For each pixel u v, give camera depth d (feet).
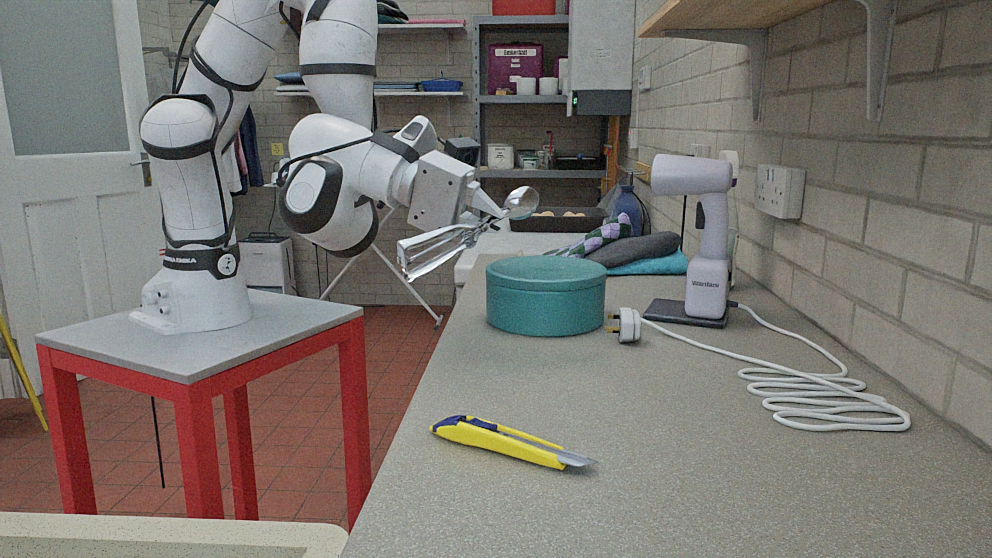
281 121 13.720
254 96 13.636
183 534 1.986
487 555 1.589
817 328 3.354
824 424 2.284
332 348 11.670
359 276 14.392
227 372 3.219
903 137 2.637
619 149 11.816
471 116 13.454
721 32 4.252
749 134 4.553
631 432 2.222
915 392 2.528
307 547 1.927
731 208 4.947
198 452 3.109
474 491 1.865
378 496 1.840
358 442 4.212
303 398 9.552
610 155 11.217
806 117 3.590
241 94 3.566
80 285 10.049
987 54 2.154
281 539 1.962
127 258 10.720
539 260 3.623
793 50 3.790
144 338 3.514
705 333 3.270
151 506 6.868
